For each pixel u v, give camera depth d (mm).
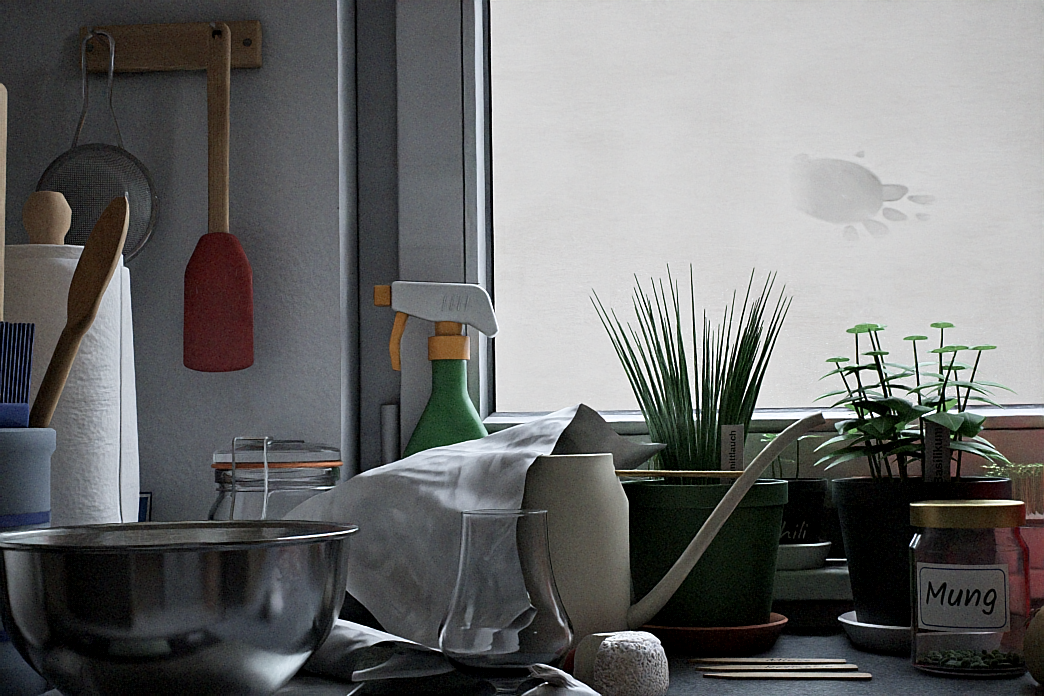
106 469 1013
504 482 961
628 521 1004
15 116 1255
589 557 965
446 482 984
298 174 1234
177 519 1229
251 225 1235
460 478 984
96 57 1240
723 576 1045
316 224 1231
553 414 1031
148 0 1251
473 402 1267
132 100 1248
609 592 973
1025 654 904
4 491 827
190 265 1192
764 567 1061
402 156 1279
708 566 1043
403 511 979
